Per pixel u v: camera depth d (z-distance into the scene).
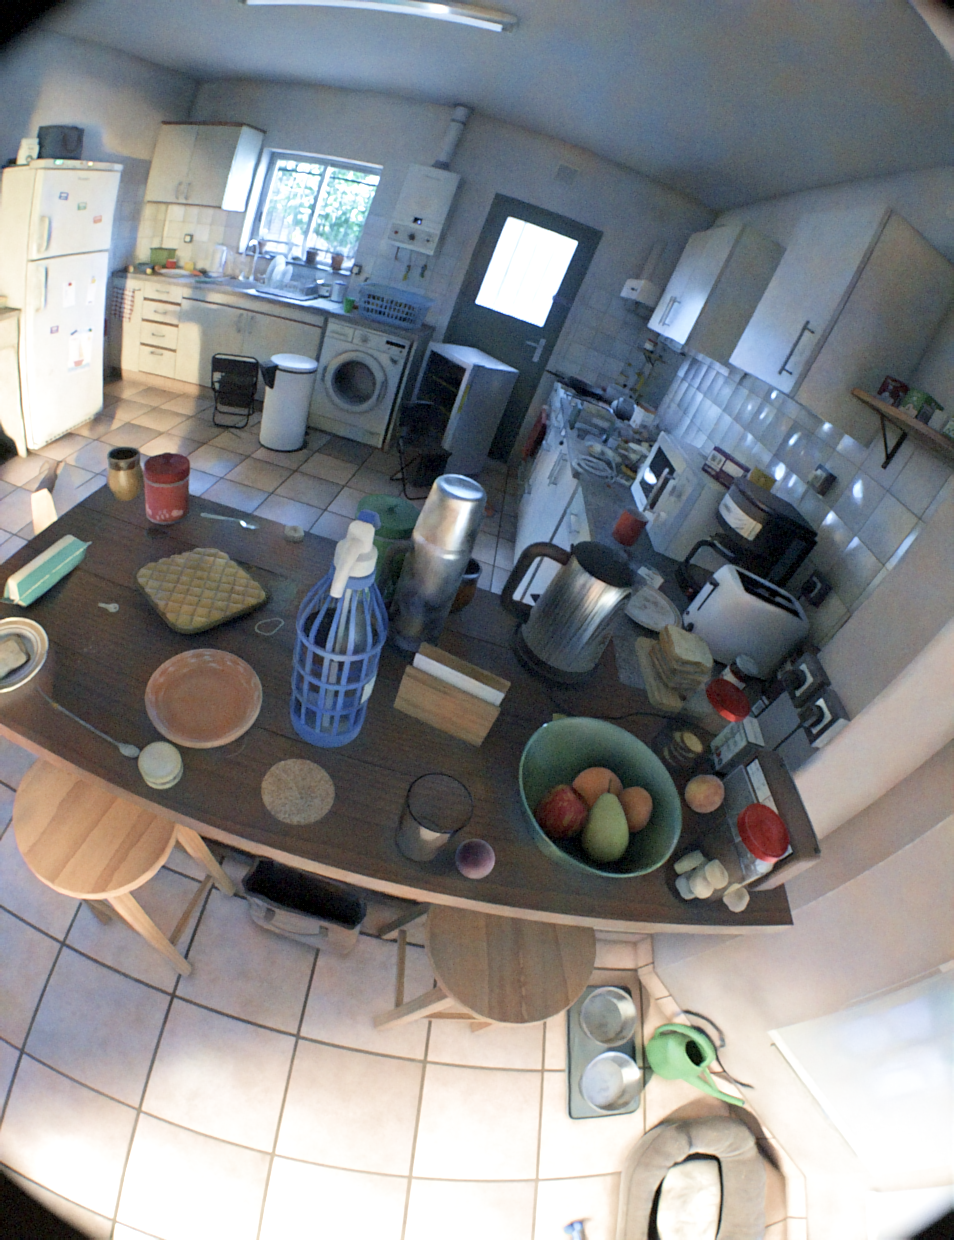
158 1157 0.500
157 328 2.835
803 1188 0.661
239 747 0.566
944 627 0.549
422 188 2.560
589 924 0.572
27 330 1.613
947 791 0.661
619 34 0.955
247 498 2.477
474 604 0.960
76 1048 0.608
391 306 2.860
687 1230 0.584
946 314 0.839
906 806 0.741
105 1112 0.524
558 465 2.166
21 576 0.531
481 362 3.025
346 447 3.317
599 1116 0.908
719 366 2.185
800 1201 0.629
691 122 1.472
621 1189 0.707
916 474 0.929
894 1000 0.635
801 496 1.305
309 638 0.498
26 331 1.616
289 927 1.000
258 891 1.104
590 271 3.045
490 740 0.726
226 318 2.827
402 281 3.161
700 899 0.616
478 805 0.634
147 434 2.610
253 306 2.784
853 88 0.688
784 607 1.058
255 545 0.861
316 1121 0.732
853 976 0.756
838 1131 0.666
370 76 1.912
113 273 2.505
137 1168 0.451
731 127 1.349
